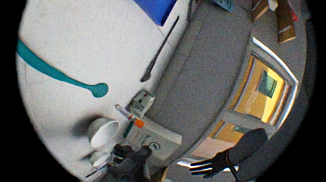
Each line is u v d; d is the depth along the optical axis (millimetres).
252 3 411
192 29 484
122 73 170
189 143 403
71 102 73
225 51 444
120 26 118
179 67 472
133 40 159
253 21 398
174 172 356
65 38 53
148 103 273
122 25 120
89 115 111
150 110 470
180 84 474
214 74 442
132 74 207
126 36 139
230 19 457
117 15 104
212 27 477
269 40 370
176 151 406
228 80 419
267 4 227
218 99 417
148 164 414
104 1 76
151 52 247
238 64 417
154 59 274
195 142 388
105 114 158
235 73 415
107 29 100
